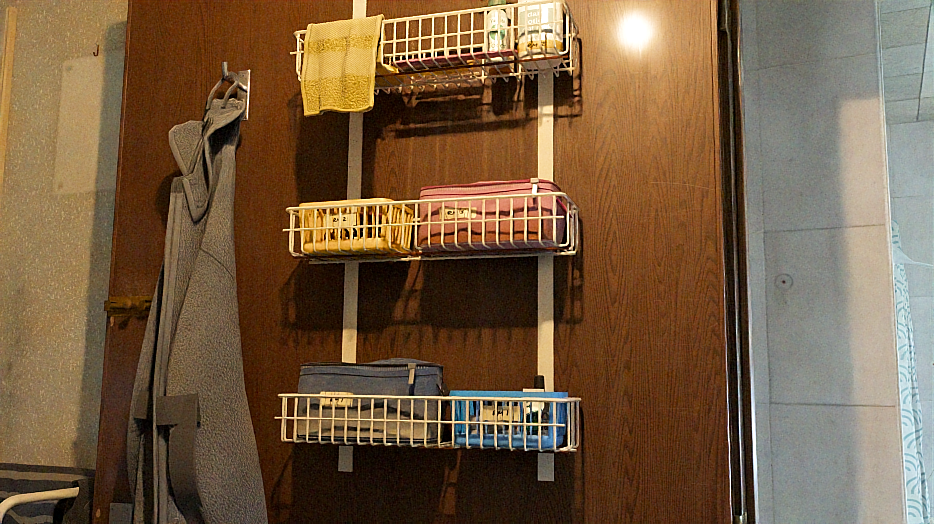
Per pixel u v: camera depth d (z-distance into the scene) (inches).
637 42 48.12
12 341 72.85
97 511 54.77
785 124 85.48
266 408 52.13
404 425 44.77
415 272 50.35
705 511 43.75
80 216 71.23
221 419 47.48
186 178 49.05
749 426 47.85
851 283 81.02
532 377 47.39
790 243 83.84
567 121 48.75
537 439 42.53
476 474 47.62
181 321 47.65
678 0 47.73
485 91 50.53
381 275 50.99
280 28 55.47
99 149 71.28
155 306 49.29
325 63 47.88
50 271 71.94
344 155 52.82
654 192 46.71
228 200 50.71
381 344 50.40
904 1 99.91
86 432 67.78
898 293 127.88
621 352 46.10
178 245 48.34
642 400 45.43
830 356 80.99
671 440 44.72
